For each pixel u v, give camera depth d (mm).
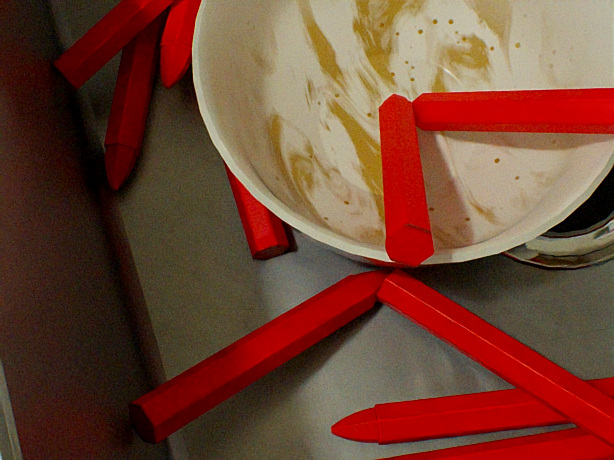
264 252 338
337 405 329
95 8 382
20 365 194
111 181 346
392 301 326
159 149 361
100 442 237
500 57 358
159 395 274
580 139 321
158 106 367
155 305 340
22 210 237
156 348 335
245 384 293
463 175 350
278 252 343
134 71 356
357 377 333
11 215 225
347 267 346
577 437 314
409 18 366
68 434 212
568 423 328
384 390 331
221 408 328
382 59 368
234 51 332
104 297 302
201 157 360
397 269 330
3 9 294
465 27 363
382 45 368
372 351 336
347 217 335
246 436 325
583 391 304
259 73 347
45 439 195
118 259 342
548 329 340
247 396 330
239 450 323
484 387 332
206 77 300
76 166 328
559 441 313
